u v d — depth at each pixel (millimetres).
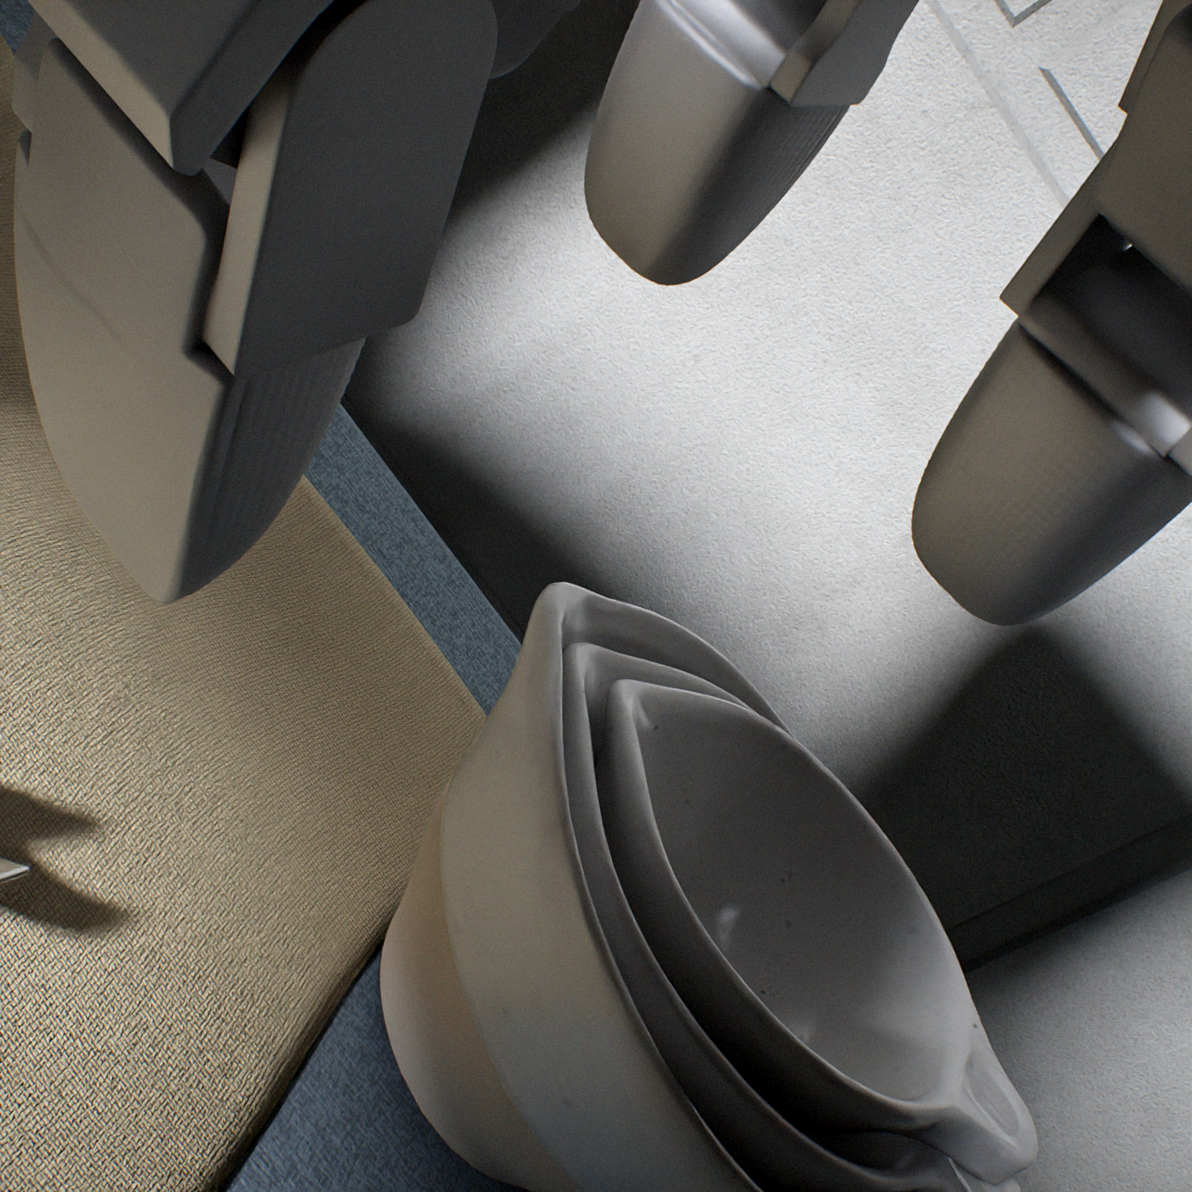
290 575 328
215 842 274
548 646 263
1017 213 446
